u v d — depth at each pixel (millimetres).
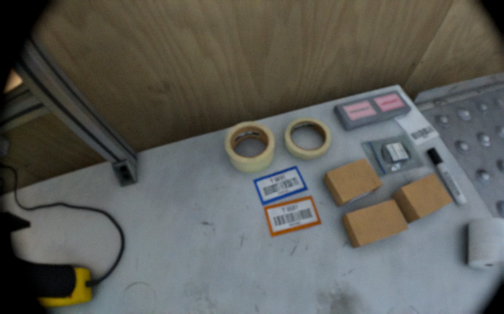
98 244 422
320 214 449
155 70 451
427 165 497
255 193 471
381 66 658
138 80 457
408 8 498
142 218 448
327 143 499
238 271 401
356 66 627
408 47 619
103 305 369
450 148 552
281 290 386
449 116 602
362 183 442
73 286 228
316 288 386
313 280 393
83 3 302
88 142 393
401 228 399
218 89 548
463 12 546
